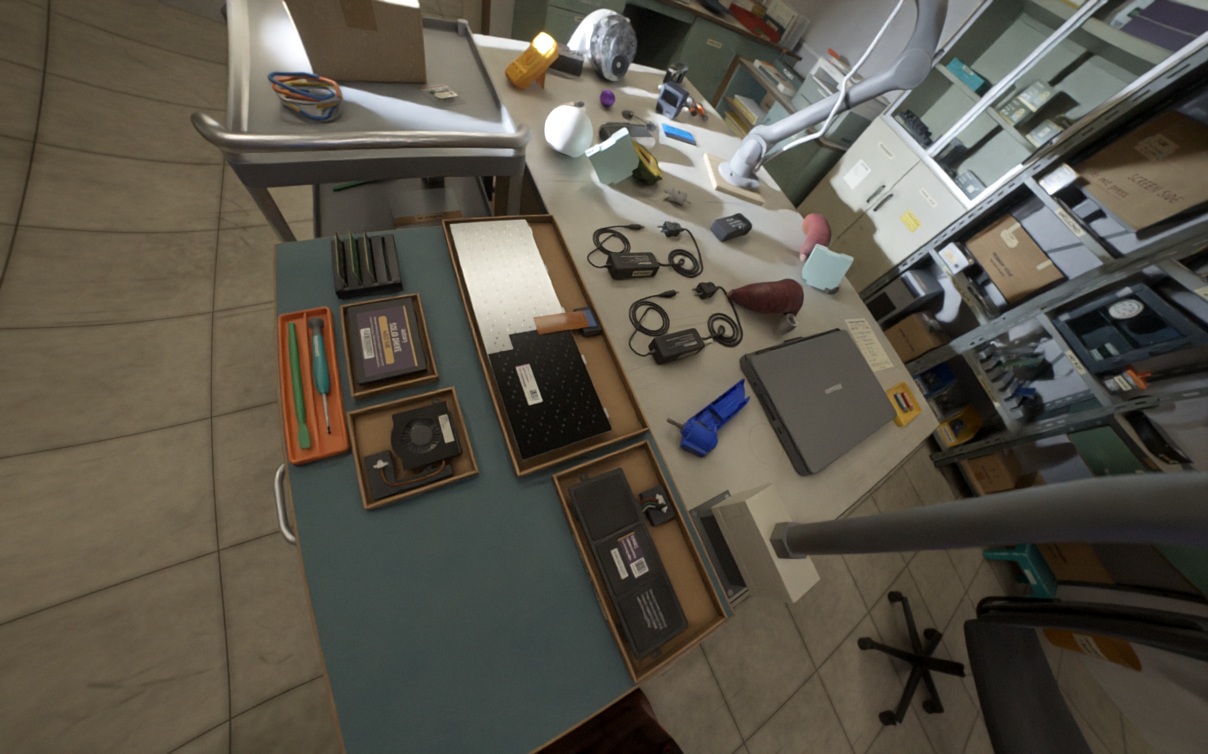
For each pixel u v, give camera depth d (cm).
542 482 36.6
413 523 30.7
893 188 176.2
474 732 25.4
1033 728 86.2
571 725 28.0
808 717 108.0
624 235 65.2
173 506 73.5
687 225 74.0
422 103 56.7
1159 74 101.1
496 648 28.8
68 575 64.2
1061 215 122.2
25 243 85.1
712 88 232.8
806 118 70.5
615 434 41.6
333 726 68.6
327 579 26.2
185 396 83.4
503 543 32.8
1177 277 104.7
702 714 98.3
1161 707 157.3
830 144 191.8
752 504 36.7
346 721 22.7
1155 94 113.3
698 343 56.3
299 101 43.8
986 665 89.6
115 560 66.7
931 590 153.0
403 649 26.2
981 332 159.1
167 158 108.3
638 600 33.1
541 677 29.0
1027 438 150.5
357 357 33.1
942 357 178.7
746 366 59.7
